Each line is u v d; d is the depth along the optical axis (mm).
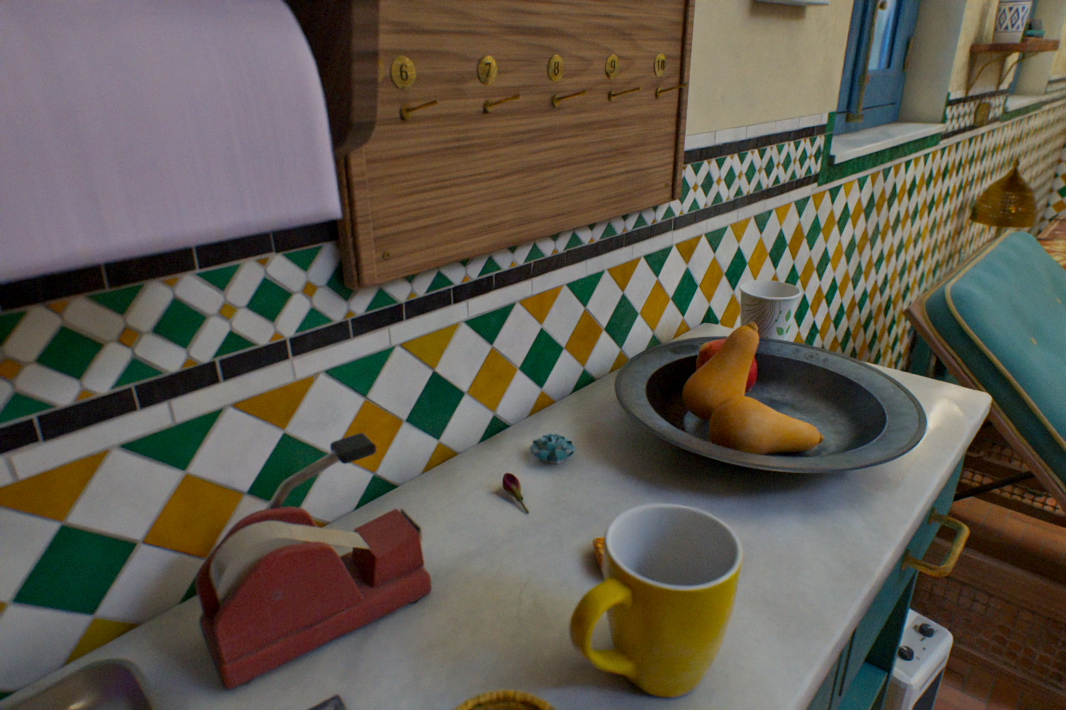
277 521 507
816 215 1391
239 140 349
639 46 790
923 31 1870
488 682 485
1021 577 1394
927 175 1948
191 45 331
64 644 501
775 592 564
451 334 712
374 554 532
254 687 483
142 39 316
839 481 709
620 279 921
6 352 429
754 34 1020
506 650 511
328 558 493
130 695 469
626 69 783
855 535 630
